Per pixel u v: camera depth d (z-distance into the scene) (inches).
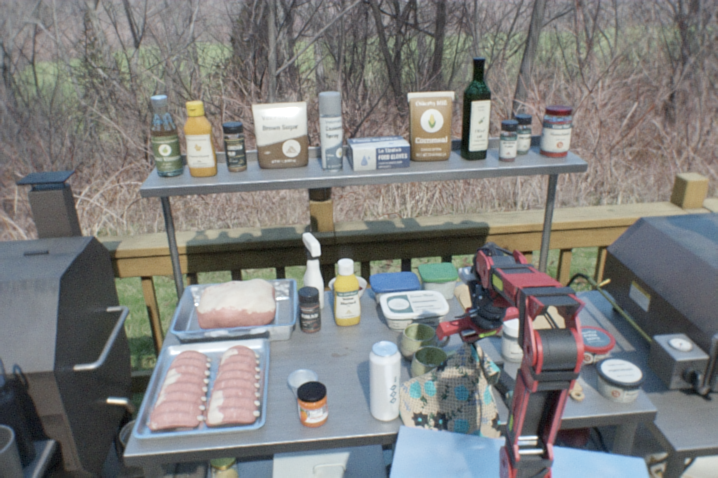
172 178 59.62
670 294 58.77
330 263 89.30
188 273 89.62
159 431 49.85
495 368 47.33
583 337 56.66
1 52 995.87
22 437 49.96
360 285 69.92
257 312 61.96
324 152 59.36
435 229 87.97
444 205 299.44
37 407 53.08
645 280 62.38
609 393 51.36
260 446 48.31
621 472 43.03
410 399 51.19
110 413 65.24
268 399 53.29
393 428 49.35
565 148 61.36
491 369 47.20
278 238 86.63
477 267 42.46
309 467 75.38
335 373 56.49
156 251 85.46
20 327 52.66
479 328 44.19
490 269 38.55
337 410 51.63
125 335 72.14
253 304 61.86
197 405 51.78
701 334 53.78
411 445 46.19
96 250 64.11
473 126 60.22
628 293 65.72
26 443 50.45
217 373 56.50
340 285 62.02
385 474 73.91
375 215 292.91
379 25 397.59
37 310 53.18
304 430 49.47
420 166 60.66
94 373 61.28
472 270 45.36
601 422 50.41
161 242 86.66
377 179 58.88
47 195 64.71
